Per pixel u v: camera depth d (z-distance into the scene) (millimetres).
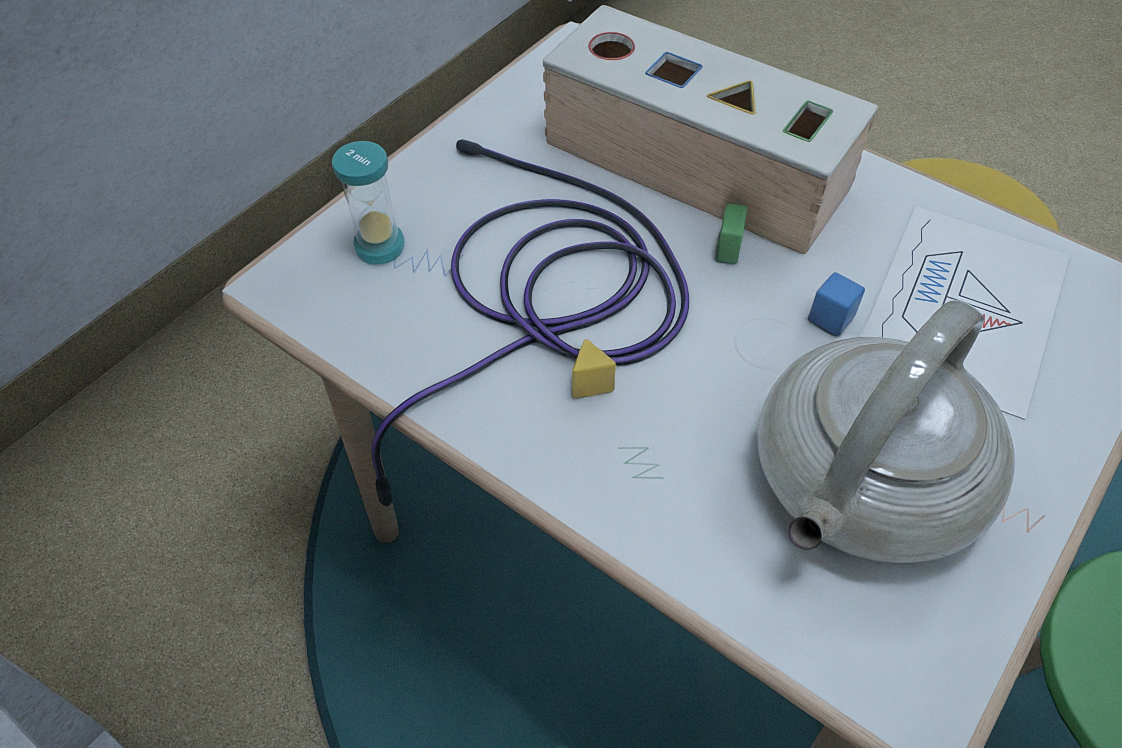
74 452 1372
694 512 728
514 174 958
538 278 873
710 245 897
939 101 1844
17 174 1182
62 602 1236
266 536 1291
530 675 1171
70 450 1374
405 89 1705
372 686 1163
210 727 1140
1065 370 808
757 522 723
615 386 800
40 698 996
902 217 919
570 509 730
